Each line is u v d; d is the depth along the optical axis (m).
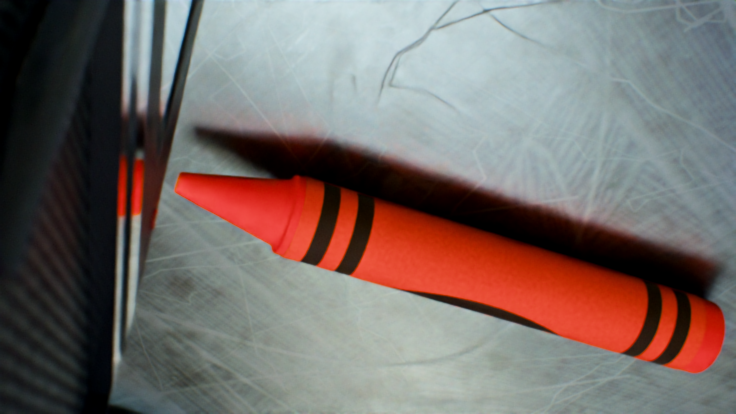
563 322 0.207
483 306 0.204
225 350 0.241
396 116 0.192
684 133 0.192
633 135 0.193
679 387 0.244
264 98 0.190
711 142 0.193
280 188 0.195
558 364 0.240
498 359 0.239
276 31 0.180
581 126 0.192
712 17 0.175
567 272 0.206
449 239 0.200
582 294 0.206
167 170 0.203
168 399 0.255
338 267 0.199
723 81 0.184
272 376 0.247
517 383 0.245
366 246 0.196
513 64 0.183
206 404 0.255
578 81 0.185
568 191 0.203
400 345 0.237
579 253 0.215
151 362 0.245
